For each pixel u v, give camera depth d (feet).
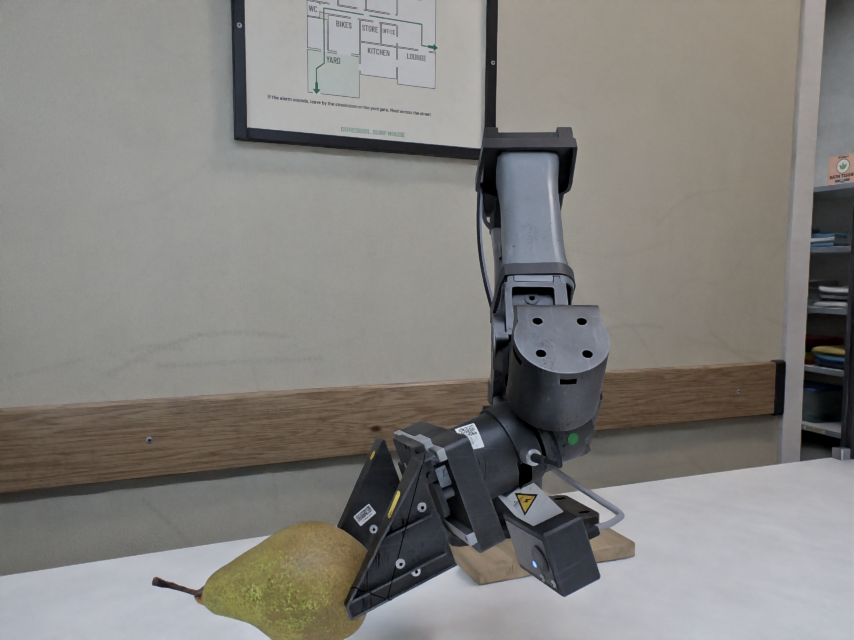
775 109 4.876
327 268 3.688
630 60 4.363
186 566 2.234
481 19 3.900
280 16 3.466
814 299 15.261
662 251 4.578
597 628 1.865
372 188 3.755
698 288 4.724
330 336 3.721
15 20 3.061
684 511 2.785
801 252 5.018
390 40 3.699
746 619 1.929
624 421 4.465
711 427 4.862
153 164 3.316
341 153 3.673
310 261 3.648
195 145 3.383
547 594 2.055
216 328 3.484
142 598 2.020
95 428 3.234
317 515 3.766
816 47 4.920
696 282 4.713
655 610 1.969
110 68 3.217
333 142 3.579
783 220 4.988
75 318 3.232
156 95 3.300
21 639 1.805
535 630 1.850
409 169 3.831
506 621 1.895
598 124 4.305
